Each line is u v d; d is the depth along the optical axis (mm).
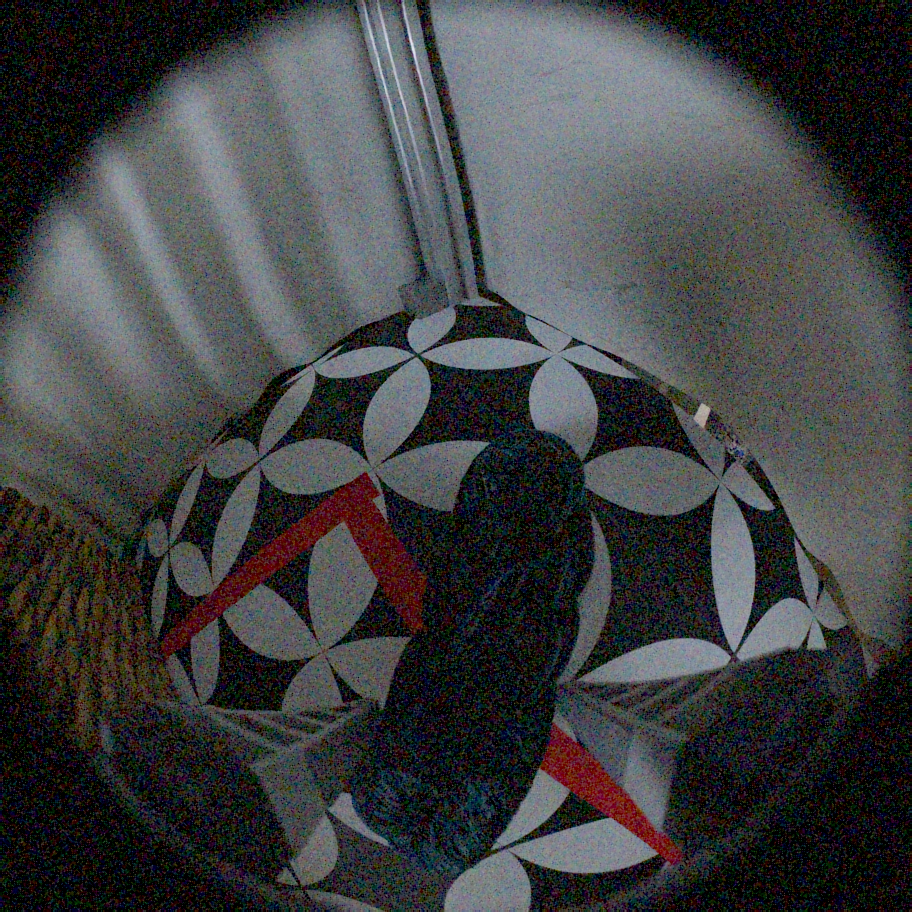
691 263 96
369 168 150
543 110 58
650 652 91
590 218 126
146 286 88
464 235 229
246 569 149
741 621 76
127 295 72
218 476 207
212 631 122
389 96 66
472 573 85
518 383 201
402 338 264
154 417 181
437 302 277
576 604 90
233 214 110
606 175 86
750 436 128
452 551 90
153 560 163
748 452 627
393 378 228
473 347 235
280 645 119
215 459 223
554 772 63
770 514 102
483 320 261
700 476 135
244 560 154
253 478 195
